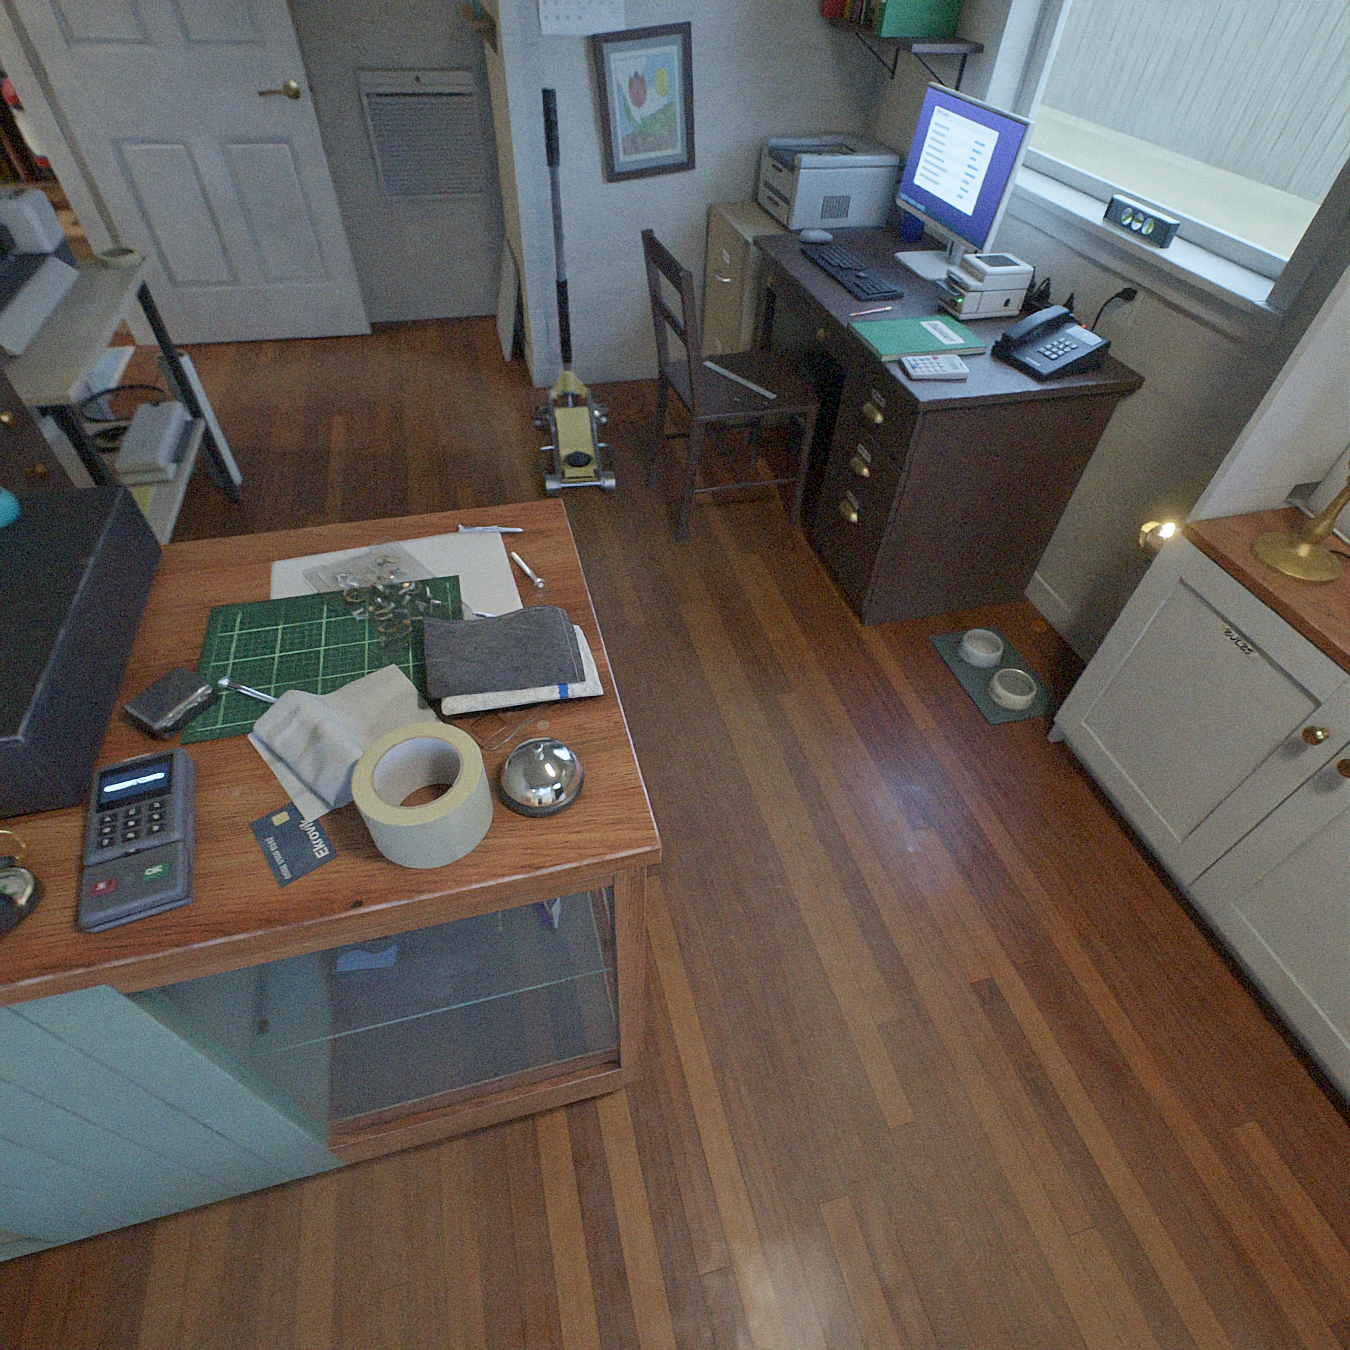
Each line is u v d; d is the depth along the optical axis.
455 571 0.998
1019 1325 1.197
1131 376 1.884
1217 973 1.606
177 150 2.980
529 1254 1.236
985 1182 1.329
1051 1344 1.183
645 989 1.539
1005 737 2.036
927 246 2.523
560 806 0.738
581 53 2.548
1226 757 1.512
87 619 0.788
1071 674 2.212
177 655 0.875
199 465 2.803
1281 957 1.468
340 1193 1.284
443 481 2.789
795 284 2.284
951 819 1.849
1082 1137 1.383
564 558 1.026
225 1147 1.036
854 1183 1.321
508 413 3.158
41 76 2.772
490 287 3.775
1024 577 2.350
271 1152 1.098
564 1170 1.318
